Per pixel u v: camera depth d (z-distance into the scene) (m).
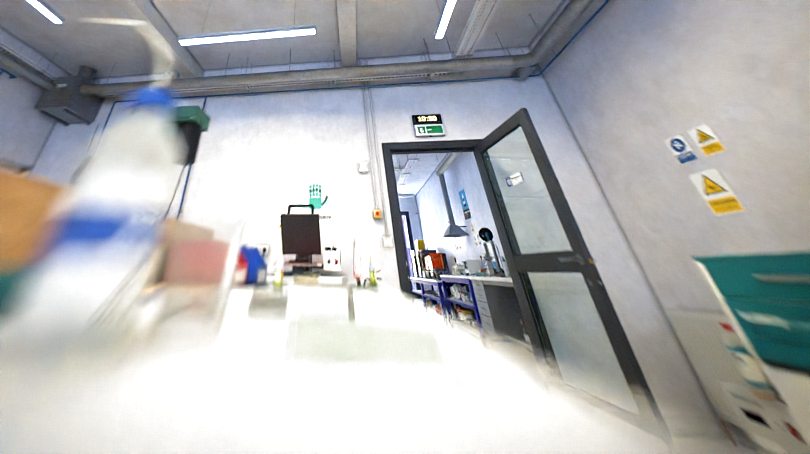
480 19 3.129
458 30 3.795
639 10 2.519
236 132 3.962
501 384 0.141
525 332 3.971
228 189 3.561
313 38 3.958
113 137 0.219
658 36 2.382
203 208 3.481
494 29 3.772
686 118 2.224
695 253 2.226
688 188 2.243
